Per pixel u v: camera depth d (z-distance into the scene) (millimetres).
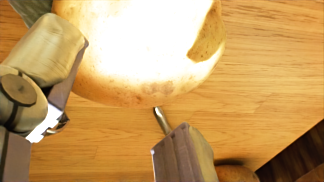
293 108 370
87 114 320
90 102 304
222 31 134
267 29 255
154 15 113
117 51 117
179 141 98
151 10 112
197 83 140
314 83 332
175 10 114
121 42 116
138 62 120
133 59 119
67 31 78
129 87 128
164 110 334
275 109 366
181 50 122
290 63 297
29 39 68
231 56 277
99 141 370
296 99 354
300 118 393
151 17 113
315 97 356
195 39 123
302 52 286
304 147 499
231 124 381
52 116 58
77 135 352
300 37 269
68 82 66
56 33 75
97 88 131
